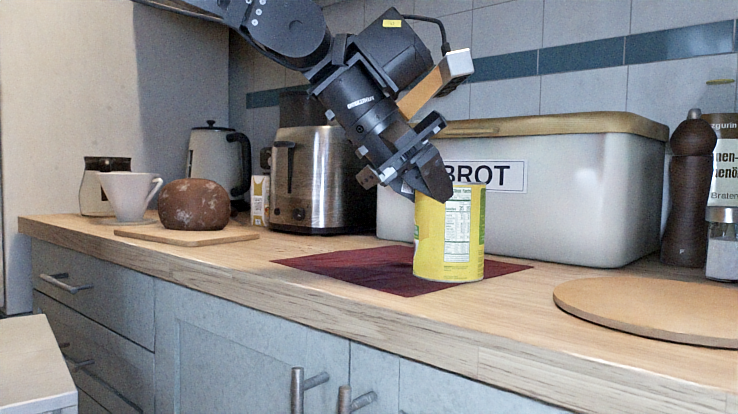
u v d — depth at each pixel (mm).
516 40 976
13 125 1133
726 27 756
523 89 971
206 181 844
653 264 648
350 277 532
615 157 599
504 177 685
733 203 693
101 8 1257
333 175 858
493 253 702
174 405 727
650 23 823
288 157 880
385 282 511
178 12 508
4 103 1118
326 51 549
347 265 599
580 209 620
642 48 831
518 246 676
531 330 365
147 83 1354
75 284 973
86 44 1236
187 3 521
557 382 328
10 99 1126
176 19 1404
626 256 622
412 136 483
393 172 492
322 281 515
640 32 833
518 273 574
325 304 472
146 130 1359
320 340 514
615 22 858
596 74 881
